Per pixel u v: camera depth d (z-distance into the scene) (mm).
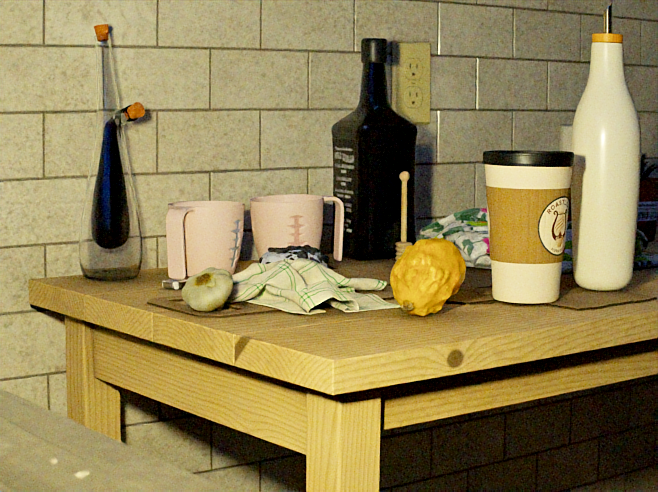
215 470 1706
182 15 1608
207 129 1647
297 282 1315
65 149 1531
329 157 1768
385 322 1210
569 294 1365
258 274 1342
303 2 1717
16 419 751
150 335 1260
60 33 1511
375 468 1114
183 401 1302
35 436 699
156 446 1647
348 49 1769
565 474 2126
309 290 1251
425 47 1843
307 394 1117
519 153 1275
